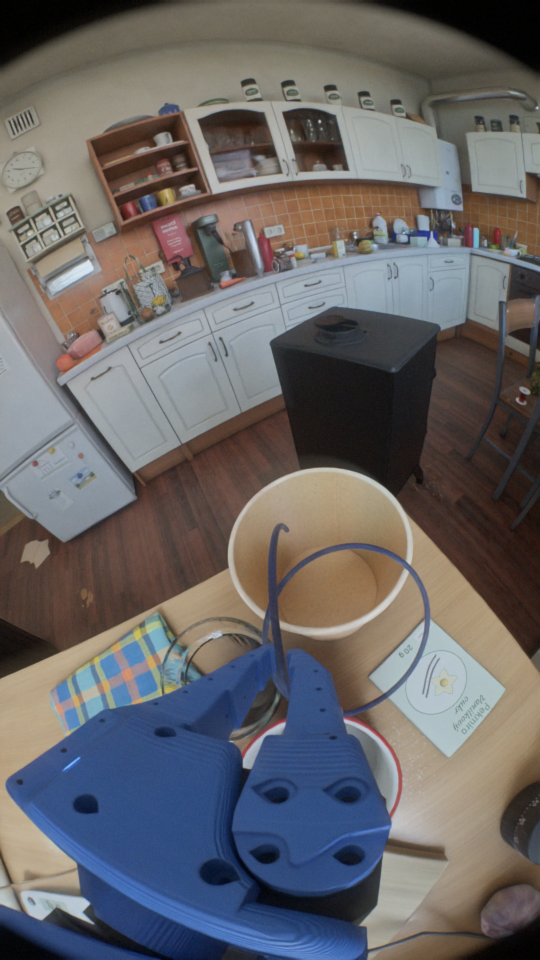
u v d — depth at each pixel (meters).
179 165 0.821
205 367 1.397
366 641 0.220
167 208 0.957
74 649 0.272
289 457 1.574
